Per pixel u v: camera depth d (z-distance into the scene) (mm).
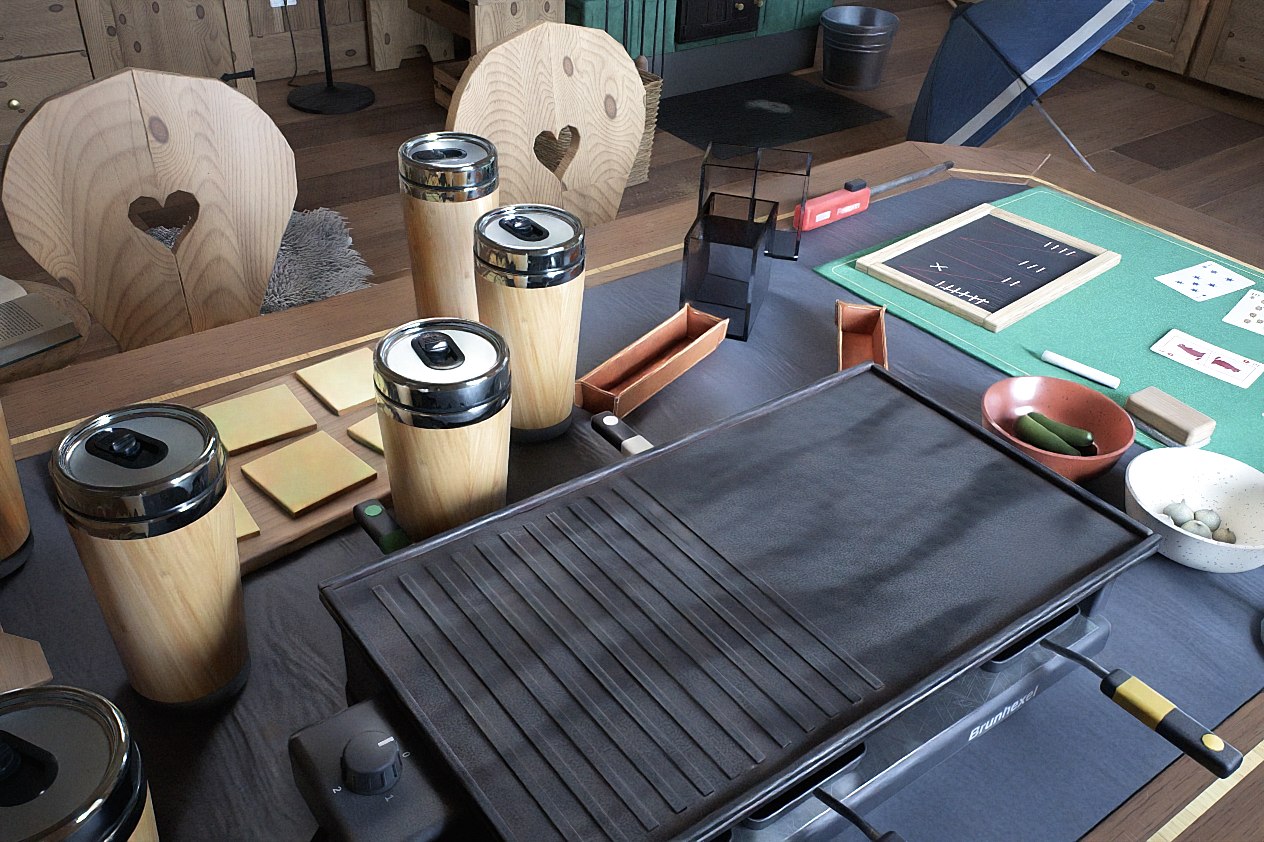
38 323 1583
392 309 1076
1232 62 3916
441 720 543
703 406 966
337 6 3881
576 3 3523
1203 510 847
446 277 976
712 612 612
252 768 643
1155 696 630
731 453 733
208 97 1379
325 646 721
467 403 666
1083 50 2589
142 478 581
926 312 1113
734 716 554
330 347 1015
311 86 3764
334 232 2819
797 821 581
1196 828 639
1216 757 598
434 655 575
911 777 627
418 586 616
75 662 701
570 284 834
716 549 652
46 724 451
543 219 859
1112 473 914
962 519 688
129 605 608
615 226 1251
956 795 650
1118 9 2602
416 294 1009
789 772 521
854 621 611
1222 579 814
